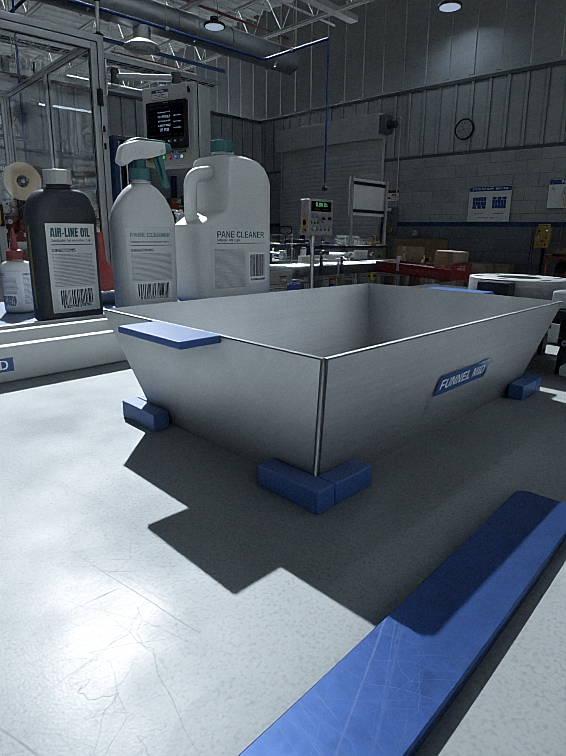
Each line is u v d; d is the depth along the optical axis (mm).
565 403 395
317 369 210
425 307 491
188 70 12739
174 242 856
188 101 3232
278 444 259
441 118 8625
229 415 281
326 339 487
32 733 127
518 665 150
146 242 812
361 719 128
